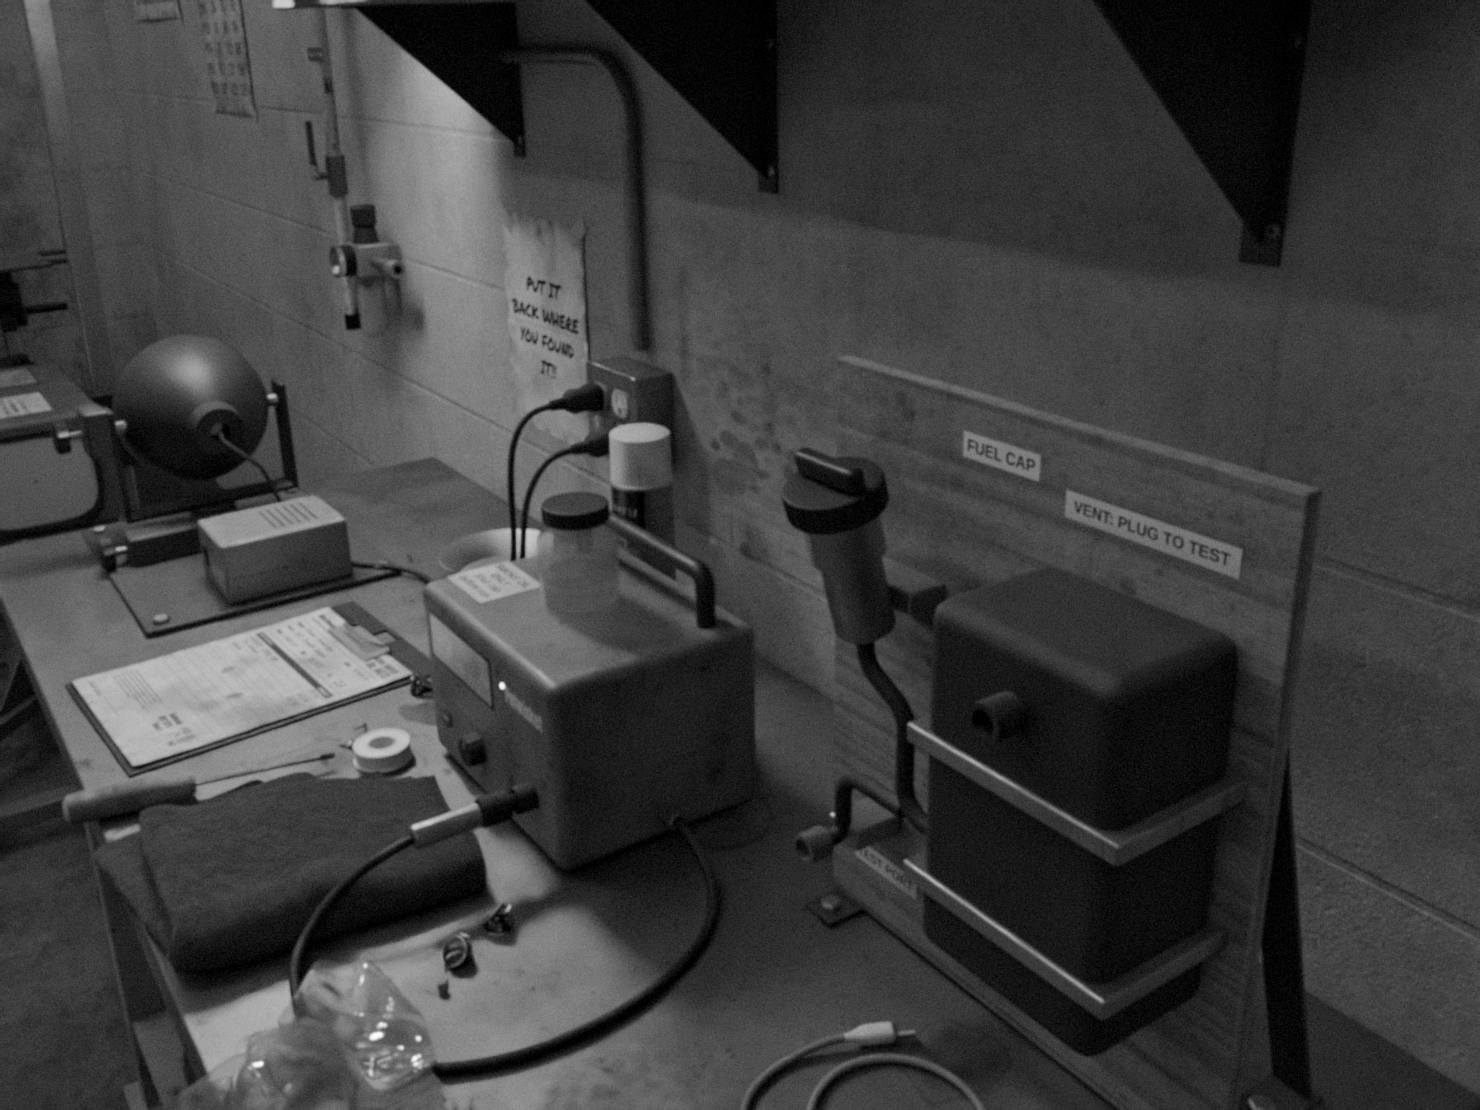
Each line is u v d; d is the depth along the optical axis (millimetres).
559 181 1571
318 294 2430
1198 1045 737
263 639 1461
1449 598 771
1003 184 993
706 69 1161
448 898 1012
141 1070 1982
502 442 1869
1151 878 662
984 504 792
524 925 991
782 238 1232
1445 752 792
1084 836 640
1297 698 870
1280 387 835
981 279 1031
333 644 1443
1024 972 703
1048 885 673
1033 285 988
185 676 1383
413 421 2151
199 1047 882
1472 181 714
